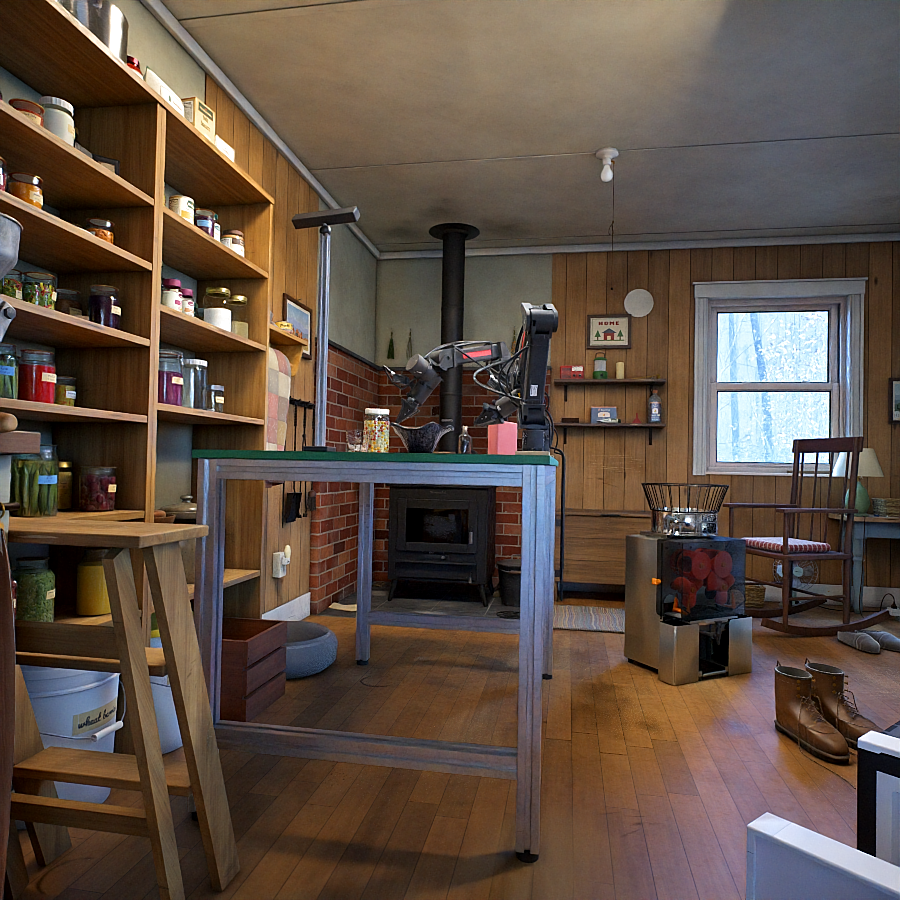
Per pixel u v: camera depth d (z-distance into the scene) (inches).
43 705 60.43
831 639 135.86
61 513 65.74
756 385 178.85
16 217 56.93
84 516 62.90
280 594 133.26
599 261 184.59
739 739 84.15
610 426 178.45
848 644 130.90
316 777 71.63
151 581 43.57
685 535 110.90
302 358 142.20
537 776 56.96
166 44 93.45
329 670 108.70
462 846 59.22
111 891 52.06
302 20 93.60
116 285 72.95
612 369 183.27
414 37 96.81
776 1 87.87
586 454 183.98
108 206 72.72
